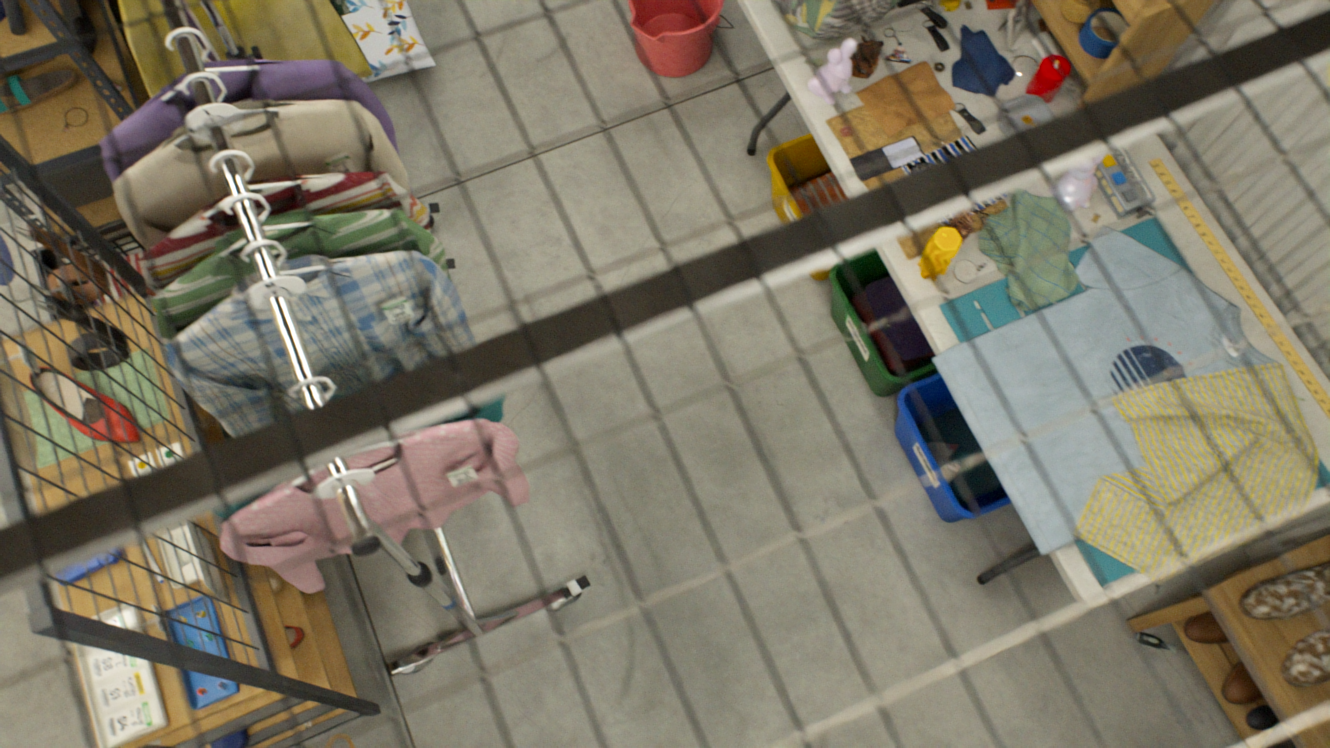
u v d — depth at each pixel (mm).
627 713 2972
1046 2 2641
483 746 2938
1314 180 2387
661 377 3301
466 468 1954
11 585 654
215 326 1897
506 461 2039
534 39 3705
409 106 3608
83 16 3107
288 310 1716
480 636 2889
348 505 1608
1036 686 3016
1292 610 2539
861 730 2968
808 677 3012
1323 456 2477
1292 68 779
